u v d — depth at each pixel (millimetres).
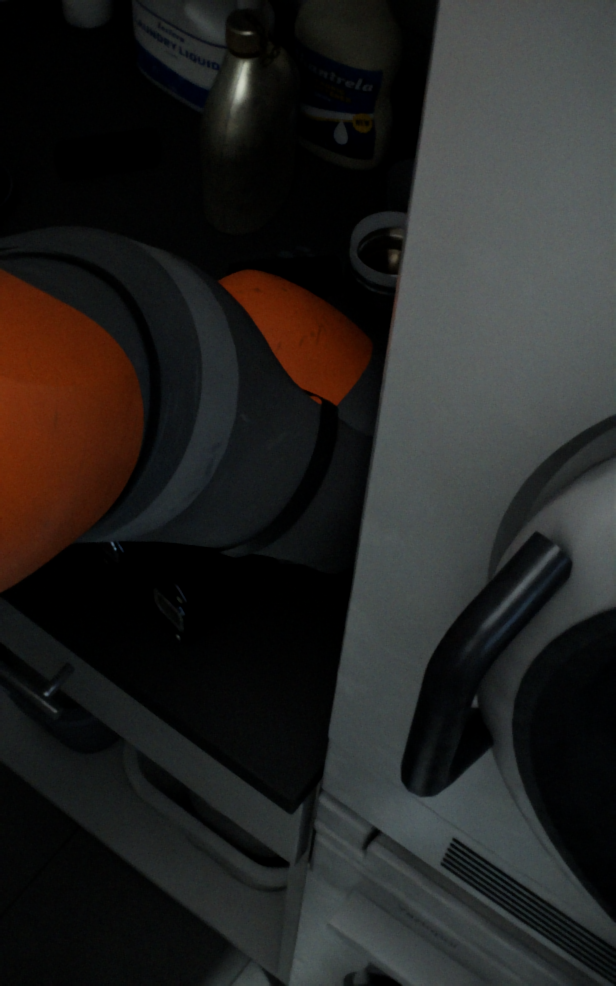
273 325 692
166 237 1178
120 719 1102
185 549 902
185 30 1186
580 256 390
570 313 411
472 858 812
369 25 1095
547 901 786
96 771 1738
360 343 720
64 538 425
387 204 1212
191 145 1243
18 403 361
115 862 1770
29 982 1675
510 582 429
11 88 1278
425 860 872
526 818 596
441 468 521
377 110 1173
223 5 1178
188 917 1734
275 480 611
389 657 675
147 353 482
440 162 400
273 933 1634
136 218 1189
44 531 396
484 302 434
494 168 387
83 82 1286
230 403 563
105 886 1751
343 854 967
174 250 1170
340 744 809
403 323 470
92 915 1729
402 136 1262
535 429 464
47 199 1198
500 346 445
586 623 440
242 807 1056
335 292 1146
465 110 378
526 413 461
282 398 602
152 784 1542
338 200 1211
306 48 1138
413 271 446
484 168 390
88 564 999
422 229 428
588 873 590
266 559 1009
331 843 971
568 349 423
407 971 975
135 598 986
